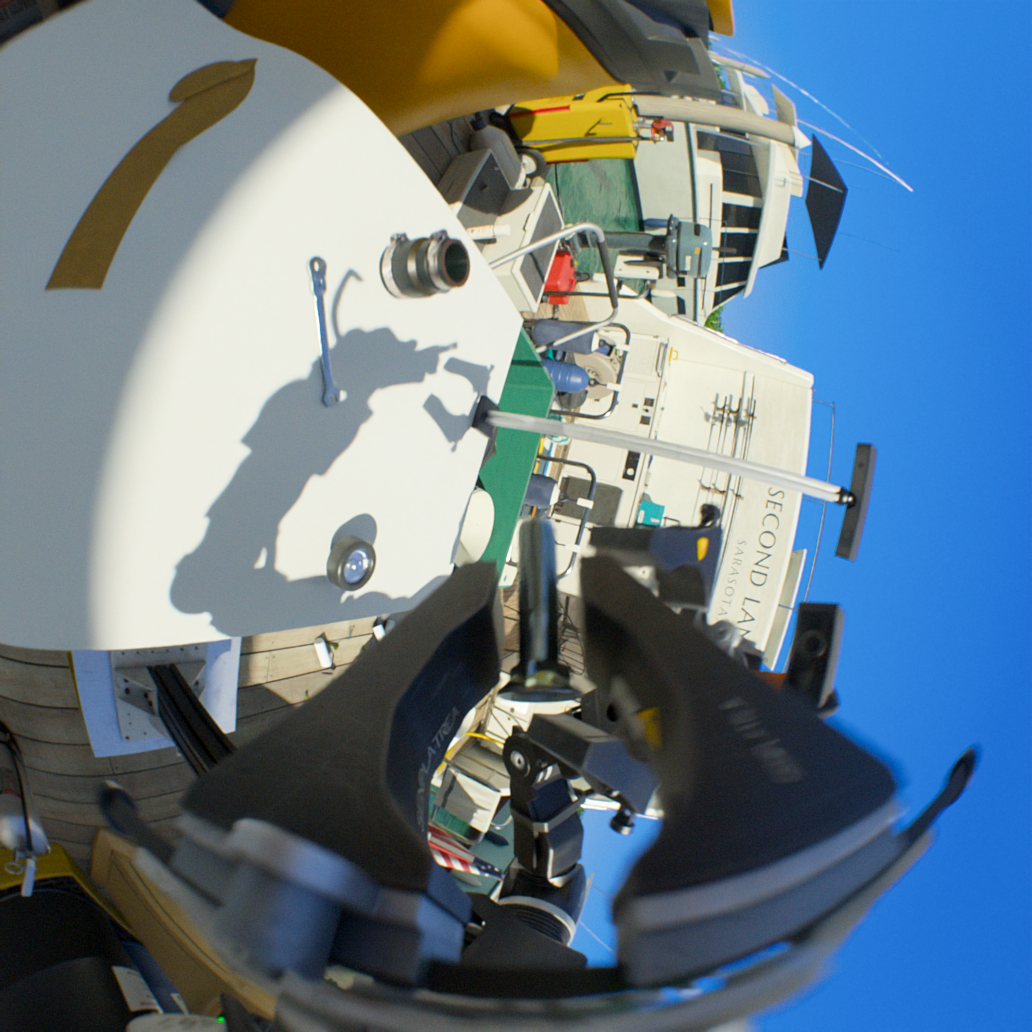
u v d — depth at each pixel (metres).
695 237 1.532
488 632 0.082
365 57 0.215
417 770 0.058
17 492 0.086
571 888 0.294
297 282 0.263
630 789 0.117
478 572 0.093
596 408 3.582
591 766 0.096
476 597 0.083
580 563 0.092
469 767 3.299
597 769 0.099
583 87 0.381
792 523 3.219
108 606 0.177
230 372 0.240
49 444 0.112
